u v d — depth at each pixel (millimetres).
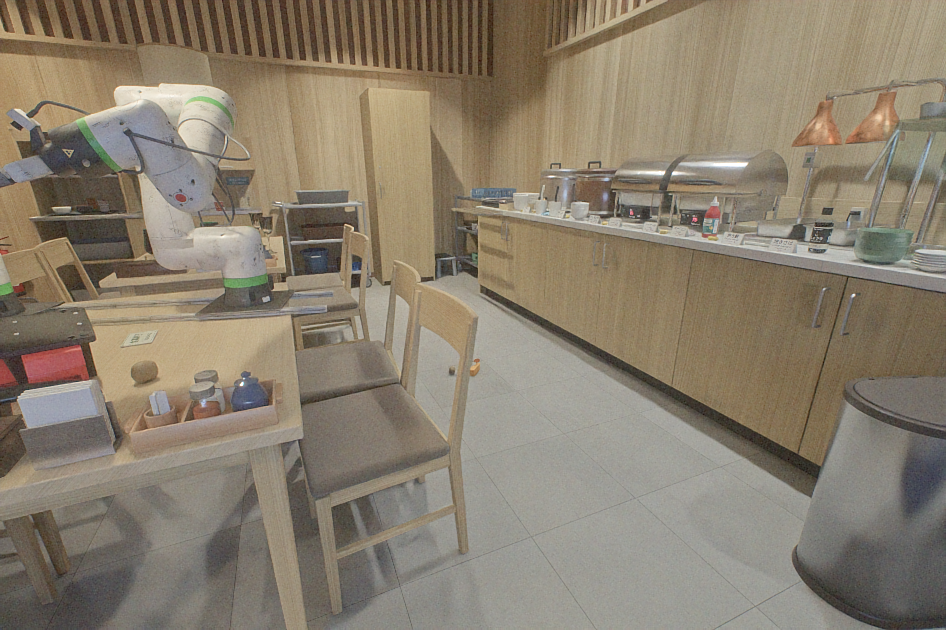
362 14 4205
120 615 1199
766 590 1249
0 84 3435
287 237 4108
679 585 1264
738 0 2323
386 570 1317
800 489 1639
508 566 1326
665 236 2080
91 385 691
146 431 710
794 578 1286
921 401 1082
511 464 1785
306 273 4484
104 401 767
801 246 1742
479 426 2054
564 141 3833
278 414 822
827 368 1539
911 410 1042
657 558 1351
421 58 4526
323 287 2880
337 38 4181
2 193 3618
